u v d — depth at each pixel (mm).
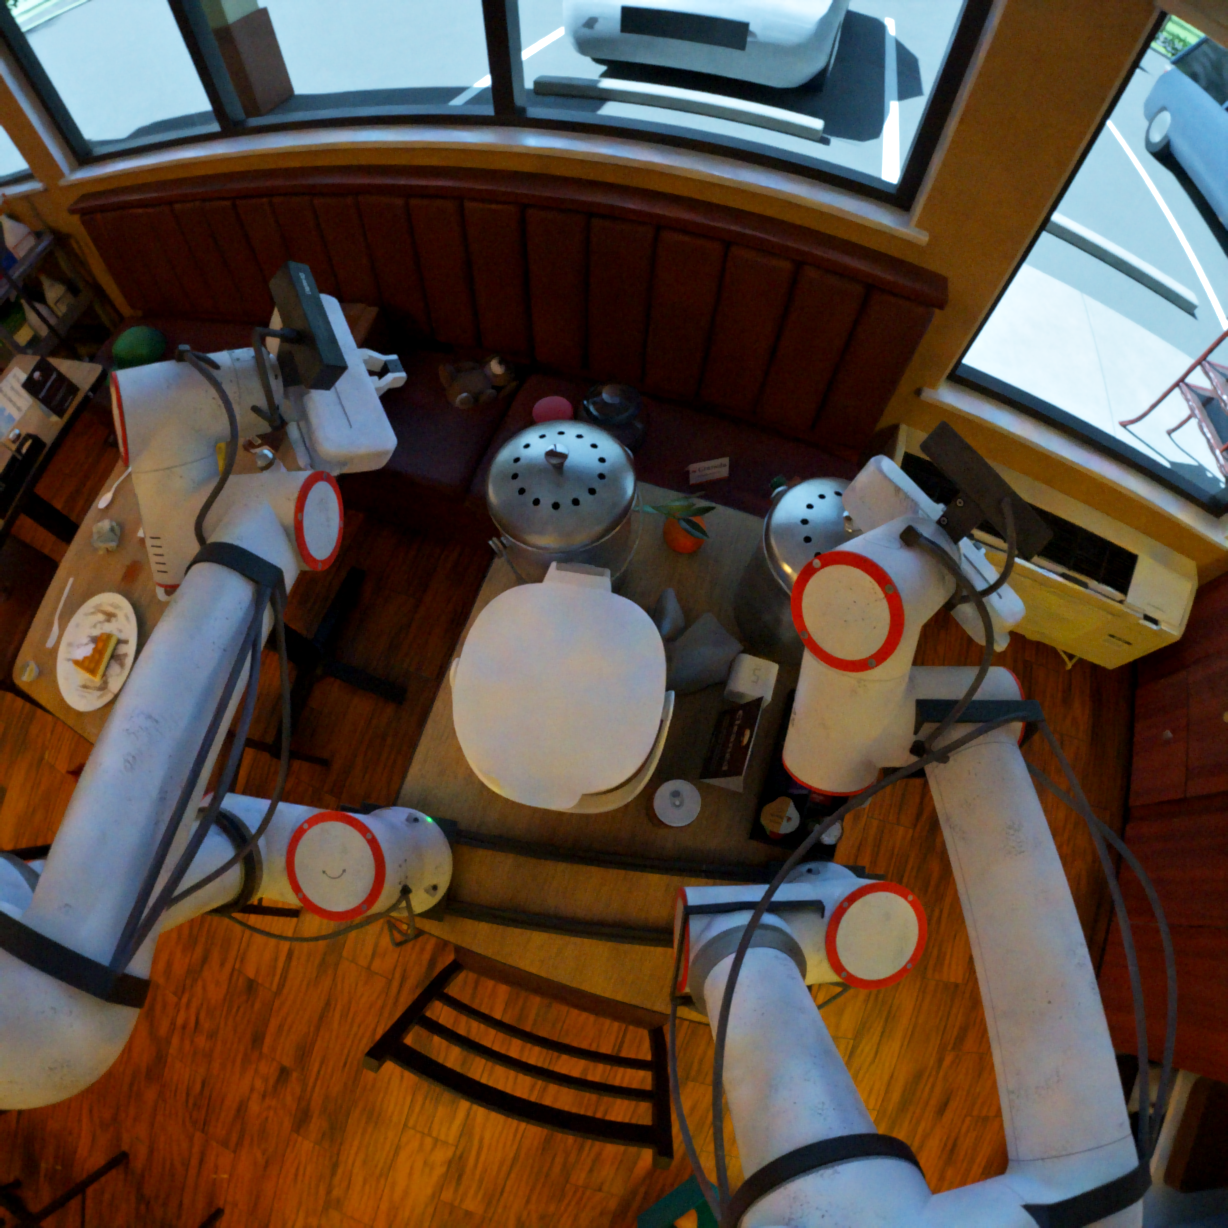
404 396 1382
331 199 1070
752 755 818
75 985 174
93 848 216
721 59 2583
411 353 1429
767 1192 228
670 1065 438
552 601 662
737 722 761
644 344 1291
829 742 409
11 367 1118
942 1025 1299
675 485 1305
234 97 944
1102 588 1308
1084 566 1304
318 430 457
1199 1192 677
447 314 1335
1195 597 1352
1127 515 1265
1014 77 548
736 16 2329
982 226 811
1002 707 395
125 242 1246
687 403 1455
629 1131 601
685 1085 1253
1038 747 1580
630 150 919
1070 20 429
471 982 1334
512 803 798
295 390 475
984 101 606
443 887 712
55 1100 155
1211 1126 709
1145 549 1269
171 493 386
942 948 1379
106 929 202
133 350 1371
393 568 1716
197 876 430
